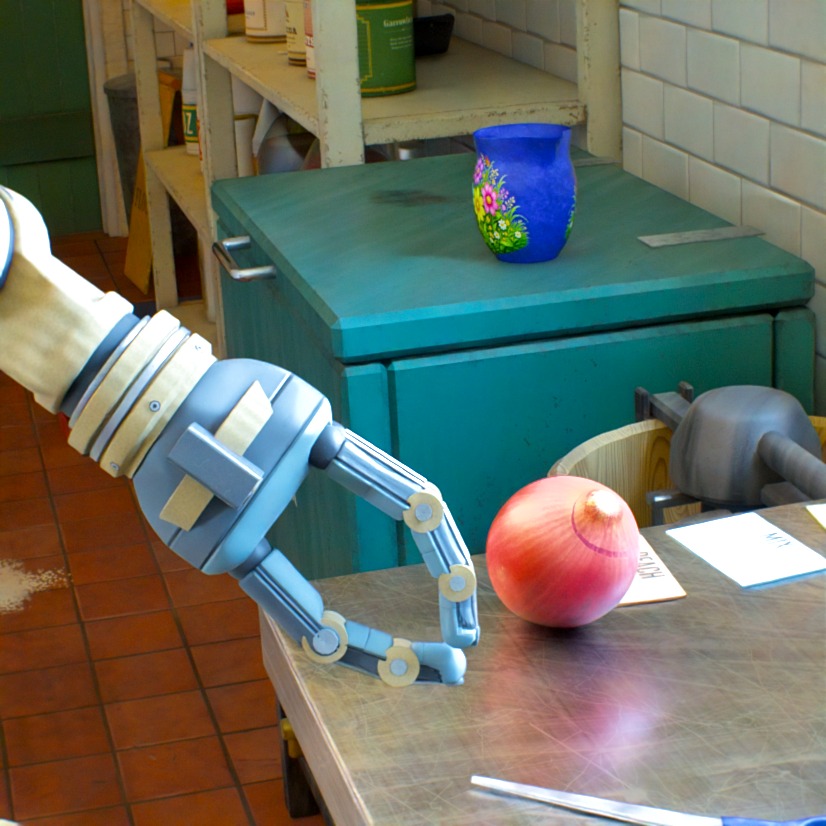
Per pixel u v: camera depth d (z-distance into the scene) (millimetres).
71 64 5689
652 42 2299
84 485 3718
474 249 1844
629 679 839
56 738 2717
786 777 748
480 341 1670
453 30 3152
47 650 3002
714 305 1718
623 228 1898
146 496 679
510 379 1685
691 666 847
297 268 1809
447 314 1652
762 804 729
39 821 2490
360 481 674
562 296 1679
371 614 920
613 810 726
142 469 672
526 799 744
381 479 676
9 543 3447
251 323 2093
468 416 1685
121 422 663
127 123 5380
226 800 2526
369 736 801
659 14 2267
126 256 5315
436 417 1677
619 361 1709
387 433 1672
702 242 1827
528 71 2705
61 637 3047
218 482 647
